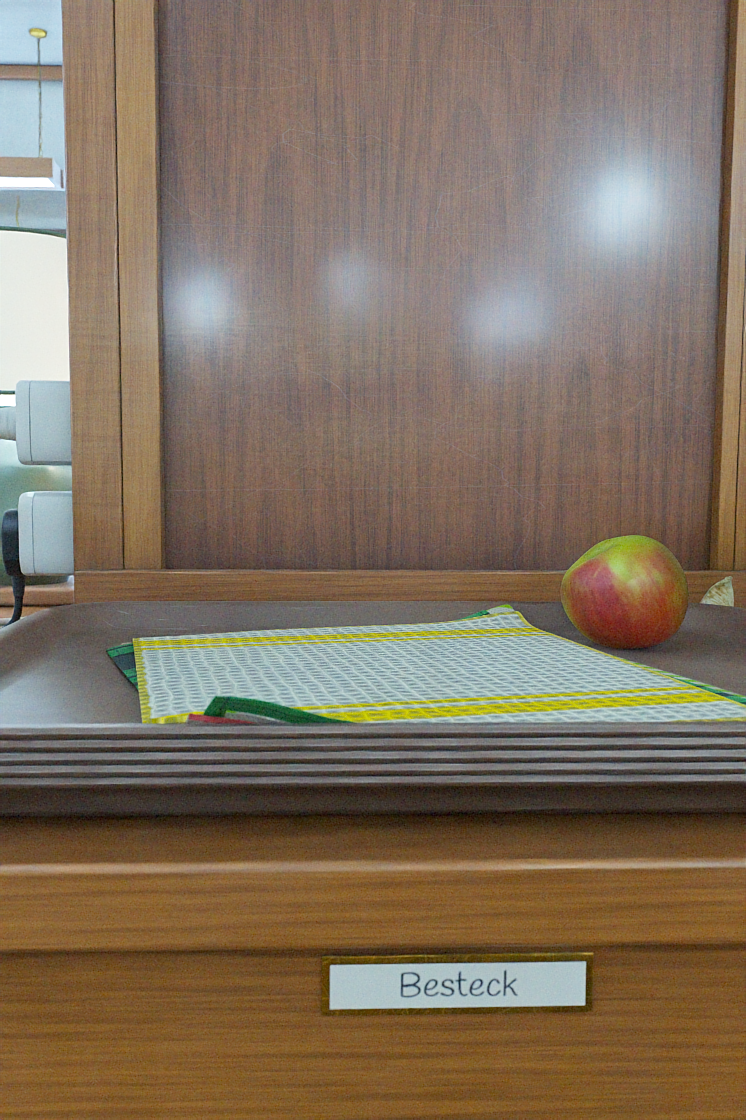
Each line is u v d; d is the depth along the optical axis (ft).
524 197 2.606
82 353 2.549
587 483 2.683
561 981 1.160
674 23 2.580
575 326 2.643
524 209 2.609
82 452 2.573
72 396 2.559
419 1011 1.158
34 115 12.335
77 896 1.067
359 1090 1.169
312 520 2.664
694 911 1.095
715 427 2.677
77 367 2.552
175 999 1.150
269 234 2.591
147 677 1.594
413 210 2.599
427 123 2.580
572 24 2.570
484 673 1.634
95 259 2.529
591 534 2.696
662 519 2.700
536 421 2.662
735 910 1.097
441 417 2.652
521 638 1.981
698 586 2.600
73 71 2.485
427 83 2.570
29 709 1.460
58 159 12.394
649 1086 1.182
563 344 2.646
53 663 1.808
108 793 1.176
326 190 2.586
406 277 2.614
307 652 1.815
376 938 1.084
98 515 2.589
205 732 1.139
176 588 2.549
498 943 1.091
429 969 1.153
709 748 1.165
